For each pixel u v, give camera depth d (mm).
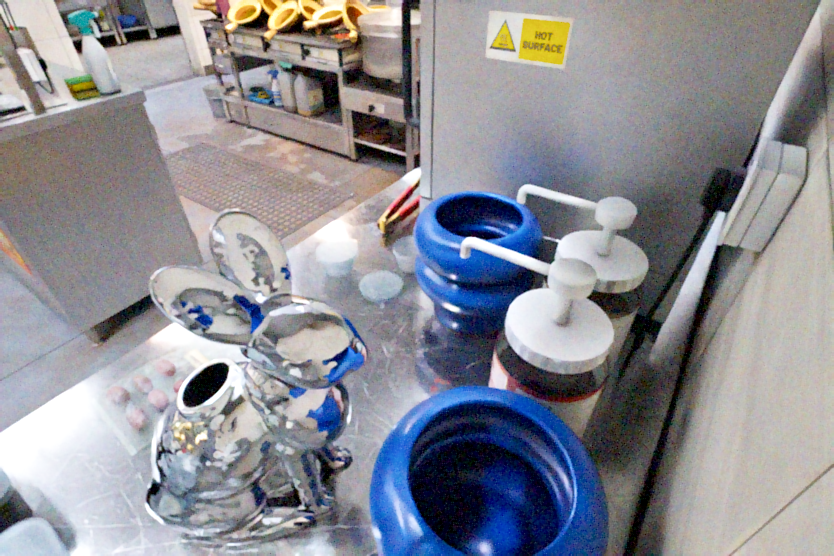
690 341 629
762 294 338
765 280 347
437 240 508
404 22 601
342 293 669
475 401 333
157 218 1730
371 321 622
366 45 2552
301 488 386
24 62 1254
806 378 197
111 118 1479
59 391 1577
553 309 391
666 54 441
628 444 475
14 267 1724
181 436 332
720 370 367
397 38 2442
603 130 513
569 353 352
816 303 223
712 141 457
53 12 3561
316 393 335
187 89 4381
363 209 862
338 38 2762
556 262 350
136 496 435
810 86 541
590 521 268
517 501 385
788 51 390
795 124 529
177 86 4462
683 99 453
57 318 1867
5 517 387
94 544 402
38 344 1753
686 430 398
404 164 3015
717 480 256
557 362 349
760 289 351
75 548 399
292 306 296
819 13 810
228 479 343
